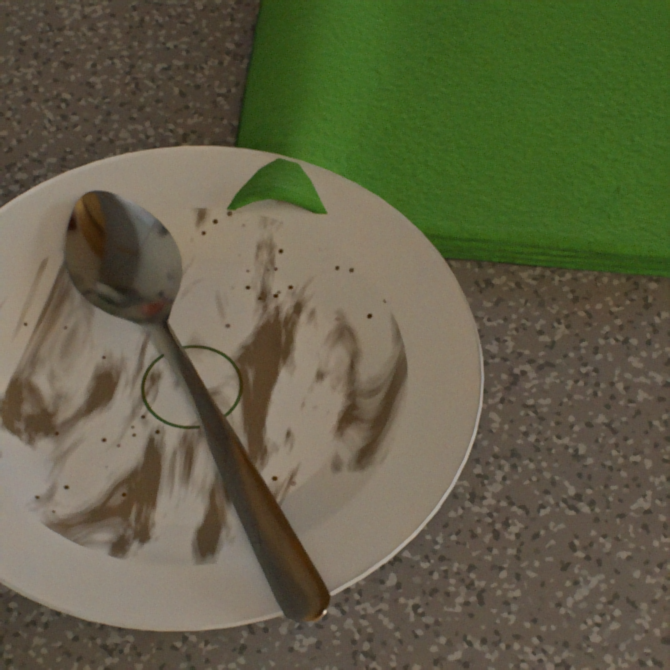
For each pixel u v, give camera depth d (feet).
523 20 2.402
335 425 2.039
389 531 1.918
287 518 1.958
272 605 1.864
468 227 2.187
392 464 1.978
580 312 2.161
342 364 2.088
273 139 2.241
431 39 2.380
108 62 2.394
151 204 2.190
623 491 2.017
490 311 2.160
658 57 2.364
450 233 2.179
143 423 2.039
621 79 2.340
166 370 2.081
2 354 2.076
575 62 2.358
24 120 2.333
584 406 2.082
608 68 2.352
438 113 2.302
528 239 2.171
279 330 2.115
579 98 2.320
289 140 2.235
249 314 2.129
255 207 2.189
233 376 2.077
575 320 2.154
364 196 2.183
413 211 2.205
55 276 2.140
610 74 2.345
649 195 2.226
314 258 2.159
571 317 2.156
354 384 2.070
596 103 2.316
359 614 1.926
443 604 1.934
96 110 2.344
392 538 1.911
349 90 2.310
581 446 2.051
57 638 1.907
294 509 1.969
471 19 2.402
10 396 2.051
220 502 1.980
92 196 2.176
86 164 2.290
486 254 2.191
